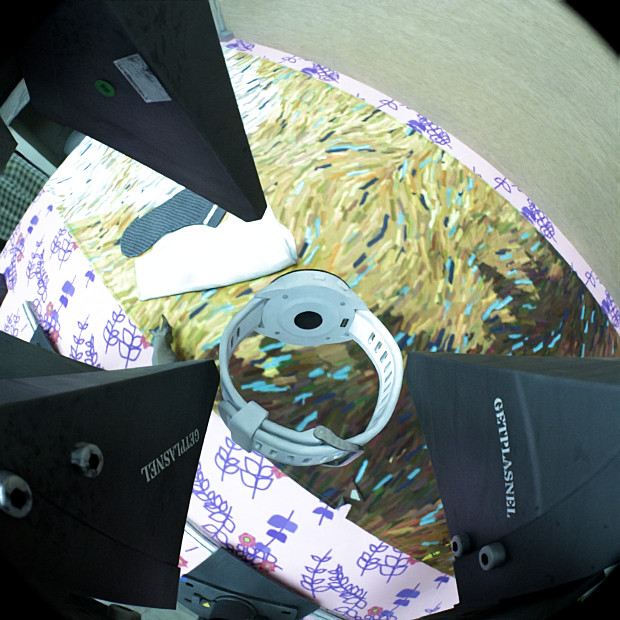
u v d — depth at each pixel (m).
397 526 0.339
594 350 0.374
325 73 0.499
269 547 0.337
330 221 0.426
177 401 0.073
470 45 0.267
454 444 0.064
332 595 0.315
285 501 0.353
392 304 0.401
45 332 0.406
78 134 1.119
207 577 0.301
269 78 0.498
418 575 0.317
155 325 0.403
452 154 0.451
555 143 0.298
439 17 0.253
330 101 0.478
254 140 0.461
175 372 0.074
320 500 0.352
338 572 0.325
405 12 0.279
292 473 0.361
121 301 0.412
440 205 0.429
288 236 0.417
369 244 0.418
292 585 0.321
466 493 0.054
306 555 0.334
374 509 0.346
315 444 0.090
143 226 0.431
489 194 0.433
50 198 0.466
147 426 0.056
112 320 0.407
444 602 0.297
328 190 0.436
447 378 0.071
